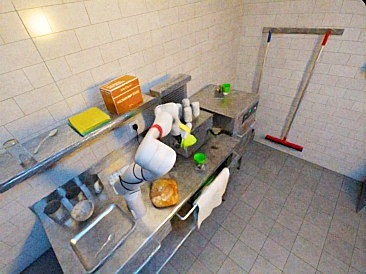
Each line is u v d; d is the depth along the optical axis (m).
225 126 1.503
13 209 1.001
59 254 0.924
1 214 0.966
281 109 2.171
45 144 0.872
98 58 1.014
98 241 0.950
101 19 0.946
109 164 1.379
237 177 2.230
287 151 2.413
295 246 1.584
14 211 1.010
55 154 0.788
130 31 1.087
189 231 1.579
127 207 1.017
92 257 0.893
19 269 1.177
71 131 0.934
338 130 1.873
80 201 1.086
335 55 1.584
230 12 1.739
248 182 2.154
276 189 2.036
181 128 0.887
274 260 1.525
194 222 1.636
